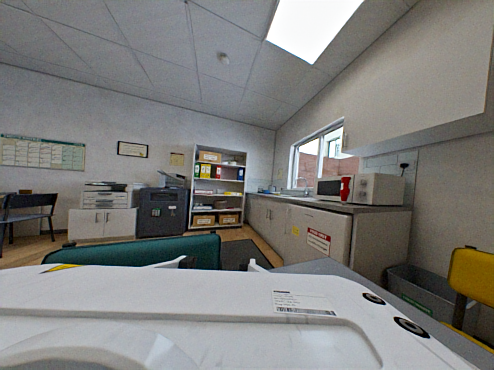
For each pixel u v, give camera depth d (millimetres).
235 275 73
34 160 1628
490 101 513
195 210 2081
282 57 1307
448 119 567
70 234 1438
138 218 1658
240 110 2219
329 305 52
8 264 1069
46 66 1533
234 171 2566
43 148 1651
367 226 666
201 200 2364
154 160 2093
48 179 1682
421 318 205
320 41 1145
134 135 1985
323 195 1033
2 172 1545
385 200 763
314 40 1140
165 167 2154
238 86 1700
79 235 1465
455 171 705
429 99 622
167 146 2150
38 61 1473
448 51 579
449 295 654
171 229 1801
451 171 717
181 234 1867
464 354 160
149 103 2034
